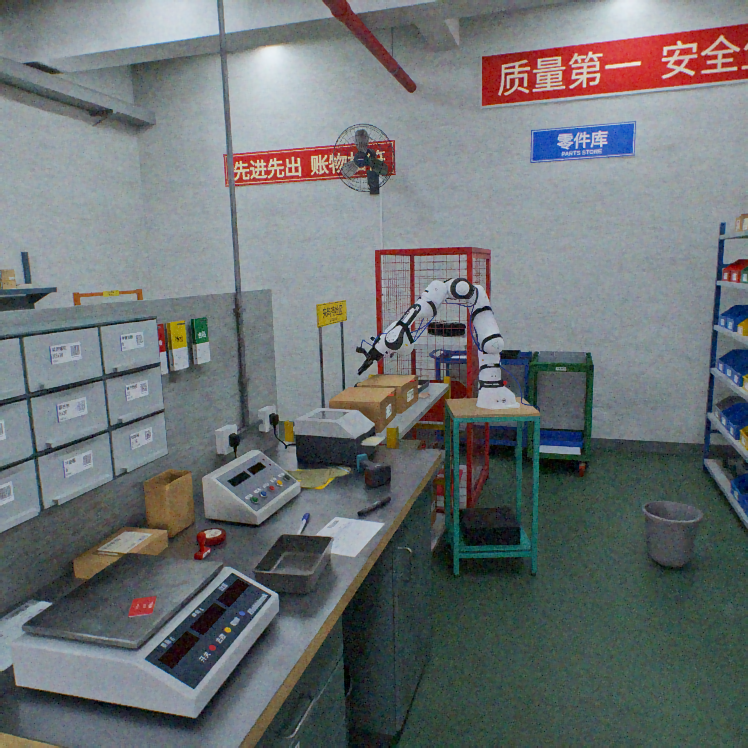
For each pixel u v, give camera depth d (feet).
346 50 17.799
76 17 14.782
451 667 8.229
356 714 6.799
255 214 19.510
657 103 15.753
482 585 10.310
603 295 16.919
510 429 18.173
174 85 19.554
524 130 16.779
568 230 16.892
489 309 10.204
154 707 3.207
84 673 3.292
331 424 7.251
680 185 15.920
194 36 13.997
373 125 17.945
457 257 17.897
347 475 6.933
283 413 20.454
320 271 19.205
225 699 3.359
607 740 6.919
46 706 3.342
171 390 6.041
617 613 9.402
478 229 17.587
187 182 20.011
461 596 9.983
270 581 4.437
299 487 6.371
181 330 6.012
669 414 16.956
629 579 10.397
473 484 14.214
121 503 5.408
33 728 3.184
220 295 6.835
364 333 19.136
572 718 7.262
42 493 3.929
